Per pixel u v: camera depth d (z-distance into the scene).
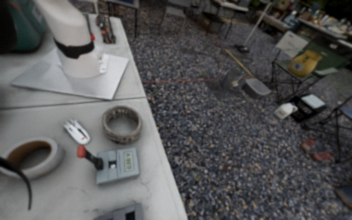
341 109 1.705
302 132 1.983
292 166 1.551
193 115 1.670
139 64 2.048
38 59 0.634
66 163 0.407
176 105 1.697
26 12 0.634
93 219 0.321
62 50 0.527
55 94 0.542
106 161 0.409
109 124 0.518
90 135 0.475
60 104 0.525
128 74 0.721
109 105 0.571
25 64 0.599
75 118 0.500
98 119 0.520
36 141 0.385
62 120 0.484
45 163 0.356
